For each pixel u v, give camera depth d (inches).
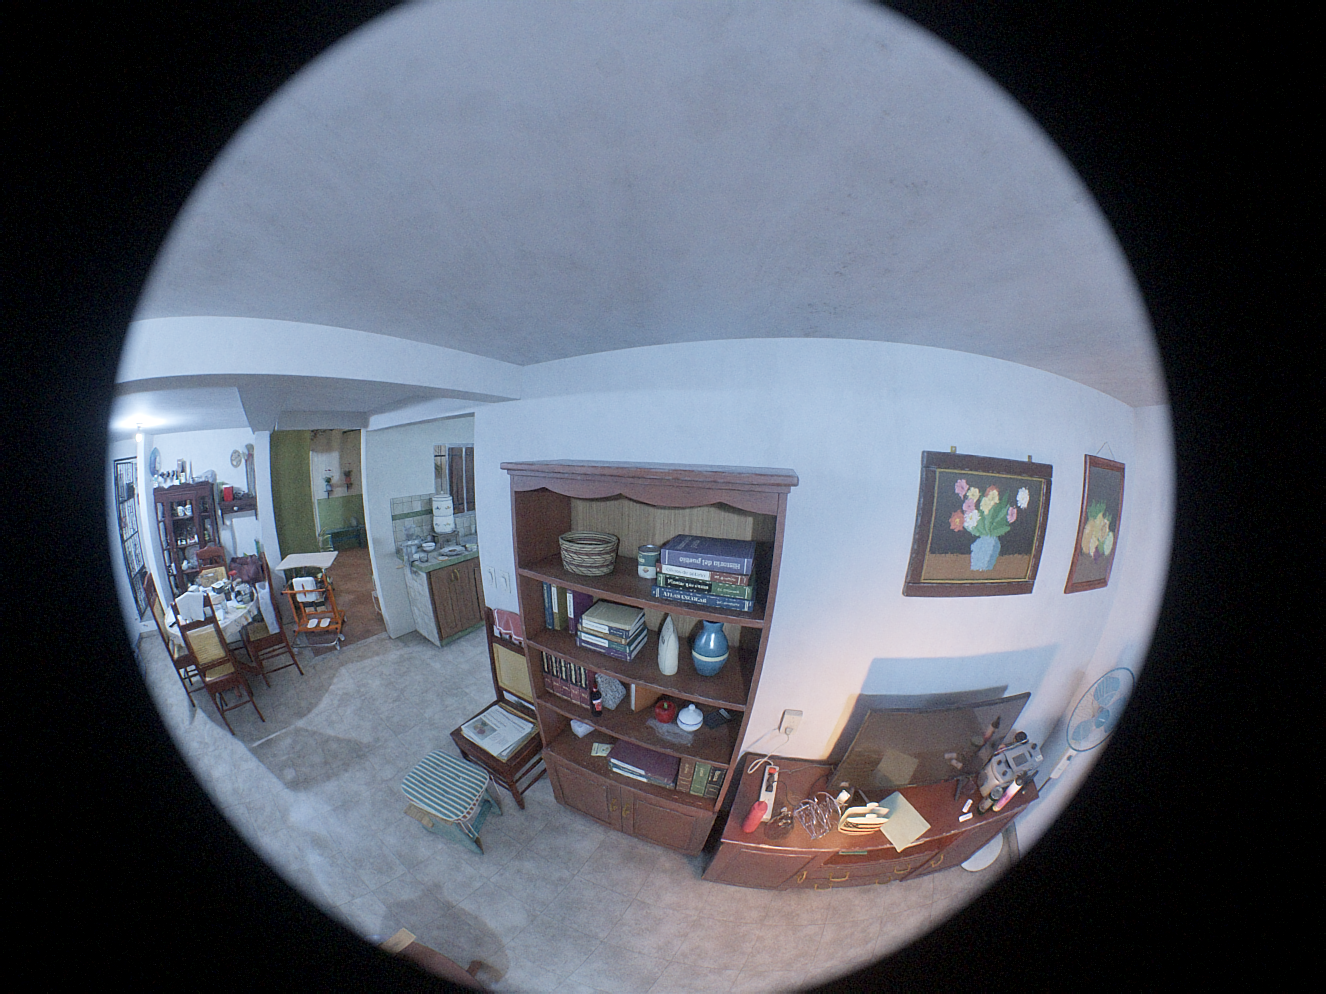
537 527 42.86
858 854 17.53
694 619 42.61
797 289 22.97
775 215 14.02
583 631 40.17
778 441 37.13
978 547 25.68
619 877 28.43
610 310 30.81
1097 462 12.32
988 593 24.15
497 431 56.66
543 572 38.68
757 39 2.73
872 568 32.97
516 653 57.21
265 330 14.92
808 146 7.97
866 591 33.35
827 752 35.12
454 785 32.37
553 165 10.68
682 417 41.97
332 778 28.71
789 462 36.78
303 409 64.19
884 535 32.18
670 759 38.66
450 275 20.23
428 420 70.60
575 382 48.50
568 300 28.00
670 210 14.88
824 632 35.84
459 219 13.64
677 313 31.27
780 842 21.04
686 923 16.66
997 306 13.42
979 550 25.60
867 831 17.17
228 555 60.50
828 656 35.59
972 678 24.87
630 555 45.95
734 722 37.32
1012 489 22.84
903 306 20.69
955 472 27.09
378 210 10.12
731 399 39.09
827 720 35.41
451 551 110.75
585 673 39.79
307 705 46.08
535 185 12.05
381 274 17.02
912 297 18.64
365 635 93.75
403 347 32.31
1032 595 20.58
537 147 9.21
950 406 27.02
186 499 34.45
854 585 34.04
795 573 37.29
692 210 14.73
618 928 15.75
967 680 25.29
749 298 26.22
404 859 18.77
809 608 36.65
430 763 35.25
